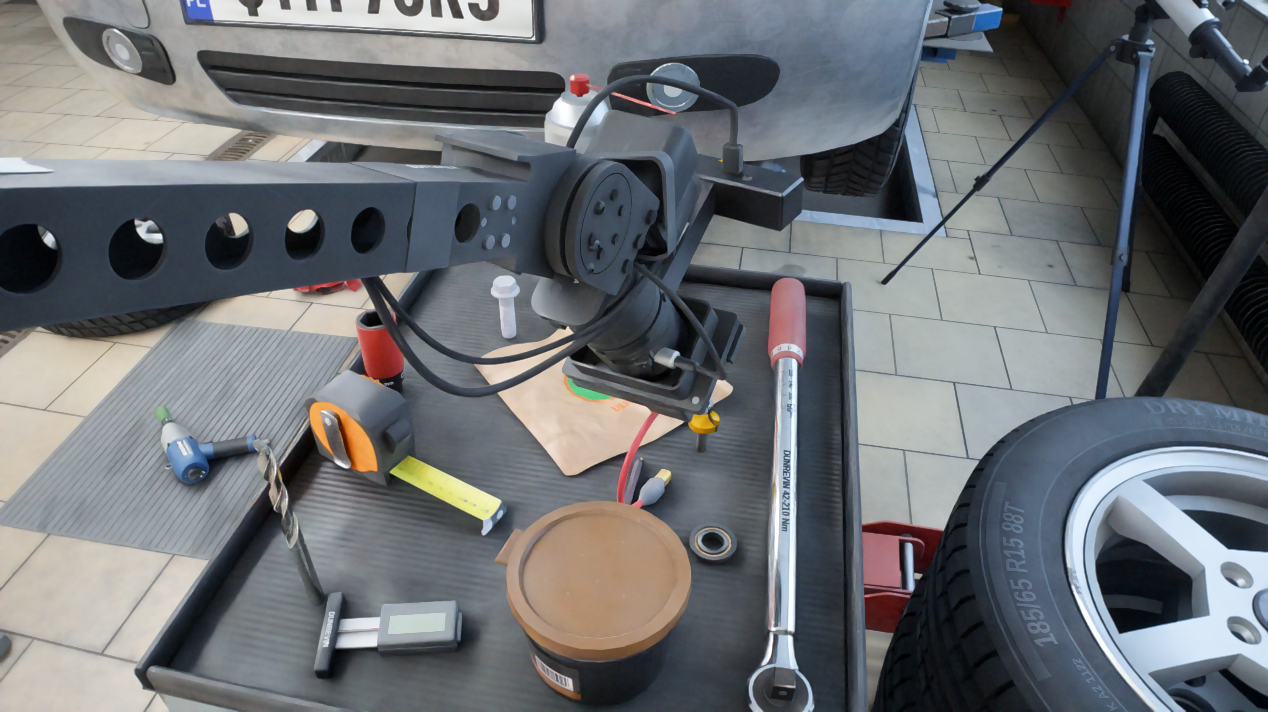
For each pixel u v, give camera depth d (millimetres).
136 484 1778
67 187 178
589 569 490
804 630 550
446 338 797
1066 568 732
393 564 586
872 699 1222
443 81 1175
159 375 2074
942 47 2368
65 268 183
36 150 3155
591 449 671
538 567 490
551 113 723
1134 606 979
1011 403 2059
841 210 3163
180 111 1374
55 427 1920
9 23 4539
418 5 1086
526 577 484
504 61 1137
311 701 484
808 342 803
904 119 1572
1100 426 870
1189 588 947
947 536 802
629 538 509
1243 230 981
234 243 260
